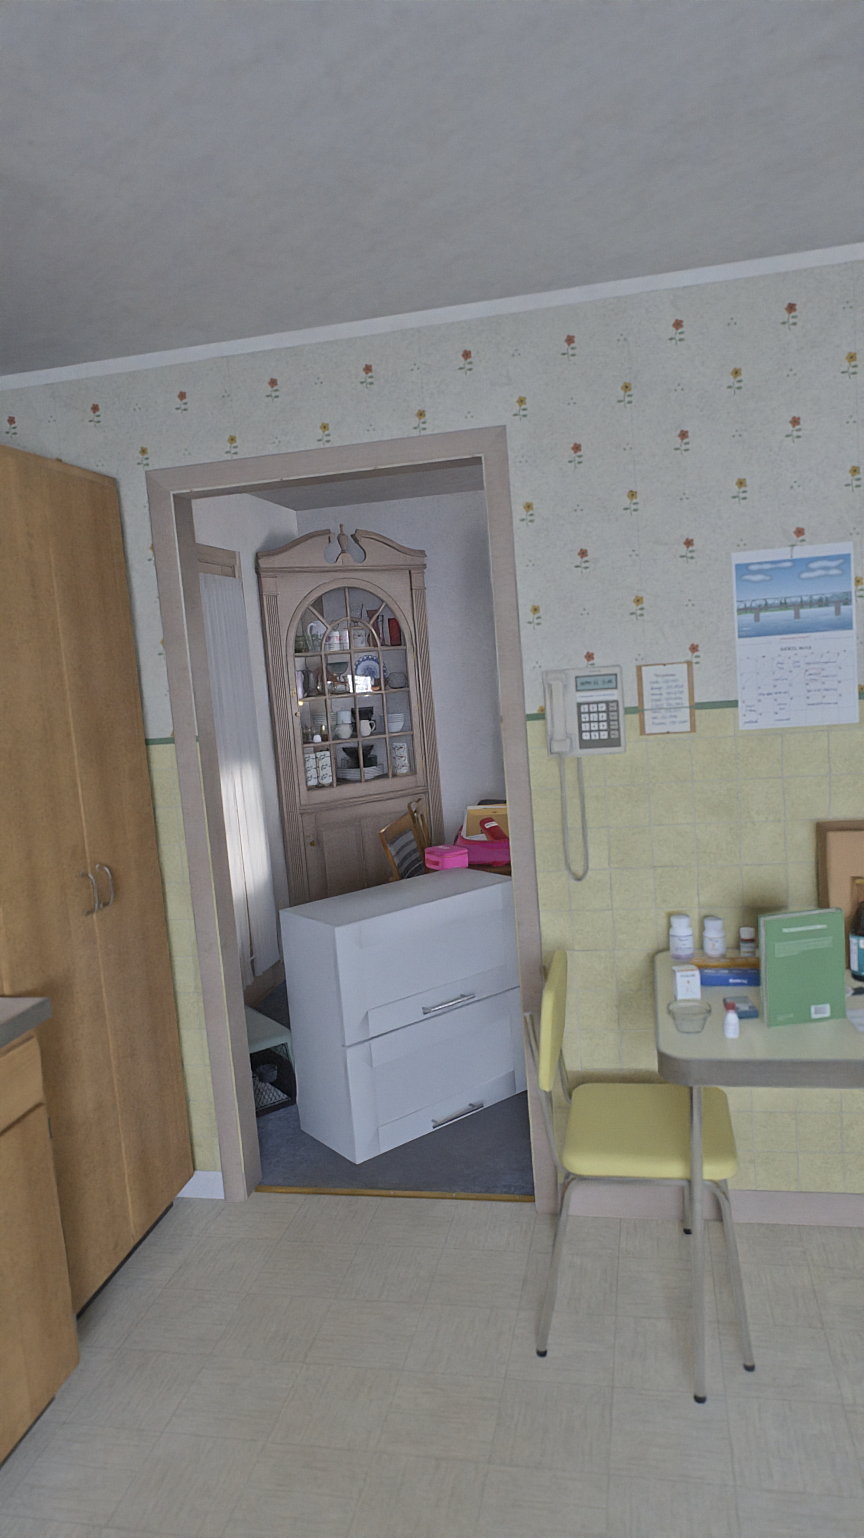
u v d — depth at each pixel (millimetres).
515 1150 3143
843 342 2357
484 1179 2985
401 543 5534
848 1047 1918
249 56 1430
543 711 2612
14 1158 1968
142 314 2407
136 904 2673
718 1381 2104
